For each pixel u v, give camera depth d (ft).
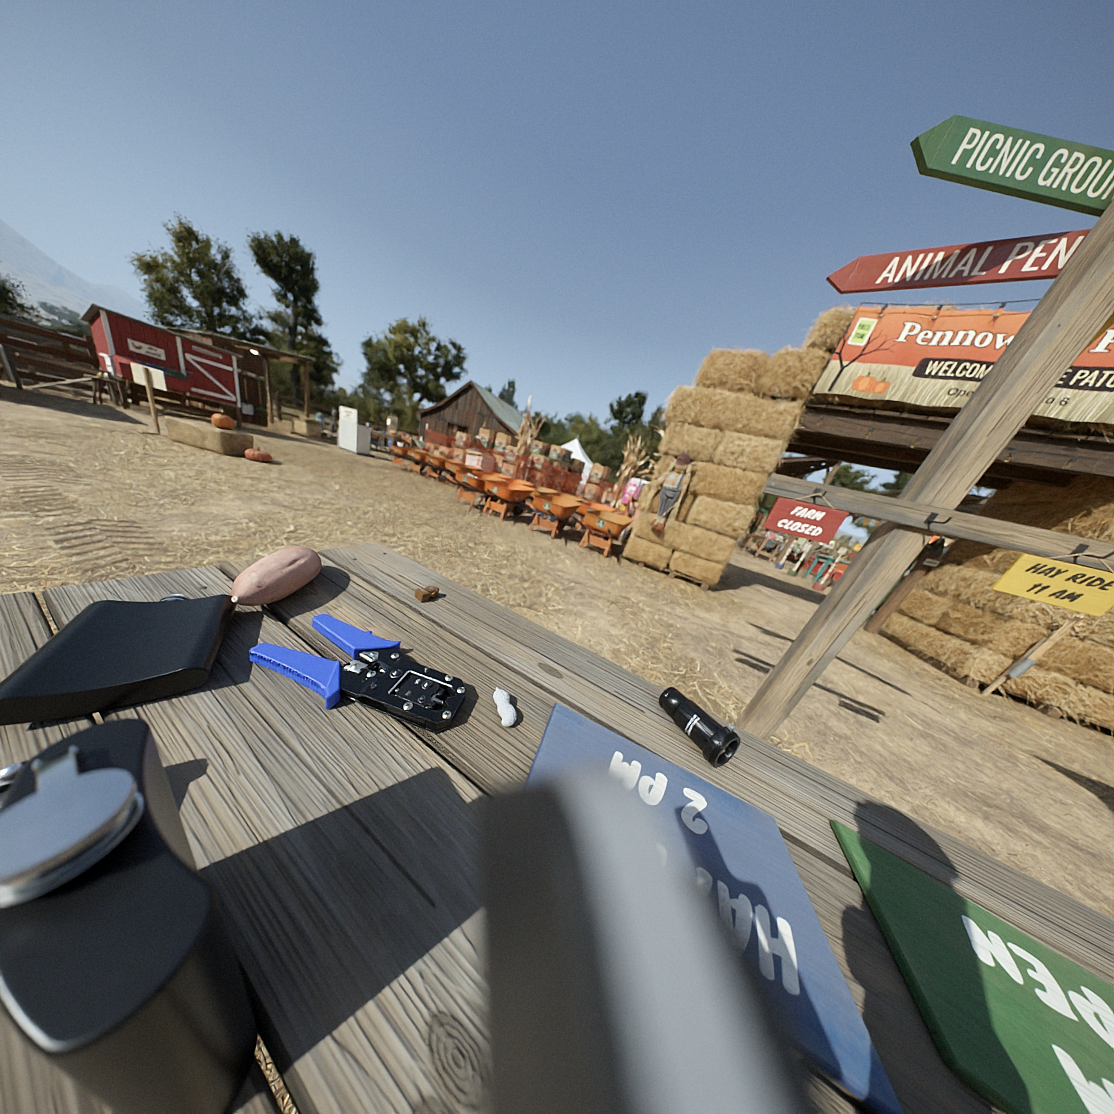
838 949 0.571
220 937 0.234
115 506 6.029
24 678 0.572
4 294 39.450
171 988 0.194
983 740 6.172
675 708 1.033
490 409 53.364
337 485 12.995
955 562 10.984
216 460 11.658
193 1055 0.235
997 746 6.084
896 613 12.235
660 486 12.256
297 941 0.422
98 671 0.636
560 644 1.347
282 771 0.611
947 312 7.853
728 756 0.929
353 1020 0.378
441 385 116.592
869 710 6.123
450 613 1.354
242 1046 0.303
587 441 123.891
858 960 0.563
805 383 9.395
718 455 10.942
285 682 0.806
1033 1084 0.458
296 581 1.119
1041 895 0.789
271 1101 0.325
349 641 0.952
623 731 0.953
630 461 18.903
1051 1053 0.495
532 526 14.568
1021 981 0.578
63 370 17.580
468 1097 0.351
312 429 28.039
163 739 0.610
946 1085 0.450
